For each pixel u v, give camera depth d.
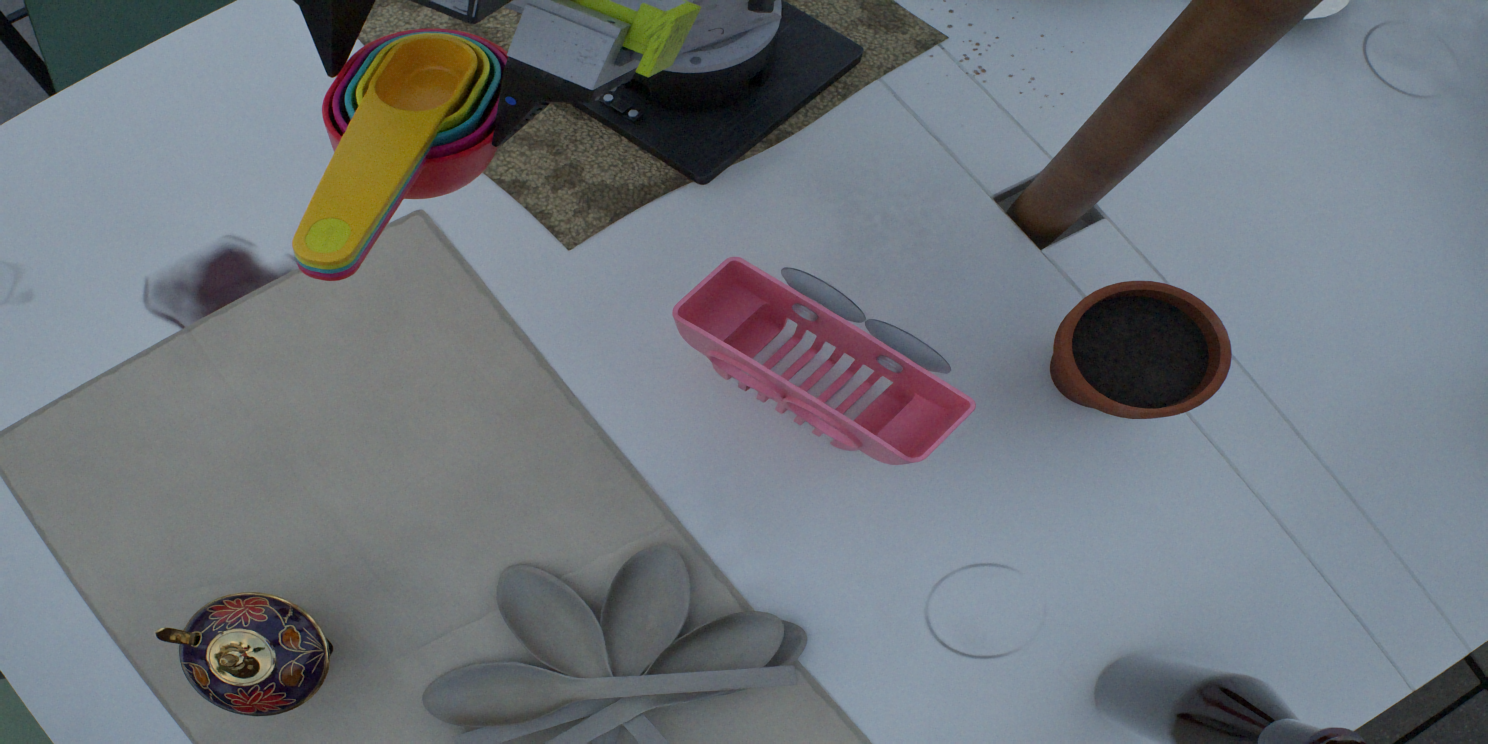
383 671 0.615
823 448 0.647
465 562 0.627
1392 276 0.679
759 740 0.616
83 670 0.608
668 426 0.646
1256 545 0.646
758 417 0.649
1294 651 0.636
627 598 0.622
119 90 0.670
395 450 0.637
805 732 0.618
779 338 0.657
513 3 0.404
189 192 0.660
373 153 0.437
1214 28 0.400
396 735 0.609
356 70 0.469
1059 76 0.692
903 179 0.676
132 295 0.647
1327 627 0.639
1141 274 0.672
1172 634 0.636
